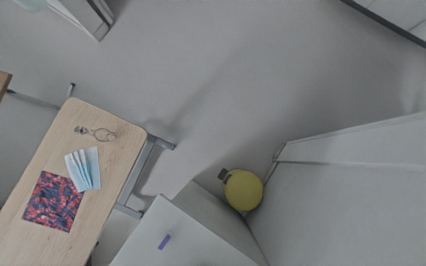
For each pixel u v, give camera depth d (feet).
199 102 5.877
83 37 6.098
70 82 5.910
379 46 6.173
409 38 6.162
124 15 6.208
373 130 2.434
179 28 6.173
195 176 5.603
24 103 5.812
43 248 2.726
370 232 1.803
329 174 2.914
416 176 1.743
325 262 2.042
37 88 5.874
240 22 6.223
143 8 6.246
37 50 6.025
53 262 2.705
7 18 6.141
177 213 2.664
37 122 5.745
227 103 5.883
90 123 2.954
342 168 2.722
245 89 5.944
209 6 6.282
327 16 6.285
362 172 2.336
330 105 5.913
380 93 5.979
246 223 4.684
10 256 2.711
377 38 6.206
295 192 3.521
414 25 5.685
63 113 2.969
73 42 6.073
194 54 6.068
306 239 2.508
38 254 2.716
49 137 2.920
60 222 2.768
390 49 6.163
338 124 5.842
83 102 2.994
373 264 1.623
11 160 5.600
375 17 6.190
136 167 5.332
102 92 5.882
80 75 5.942
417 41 6.113
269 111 5.867
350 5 6.305
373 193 2.023
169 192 5.538
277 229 3.302
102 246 5.336
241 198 4.310
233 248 2.615
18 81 5.894
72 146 2.907
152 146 5.411
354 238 1.909
